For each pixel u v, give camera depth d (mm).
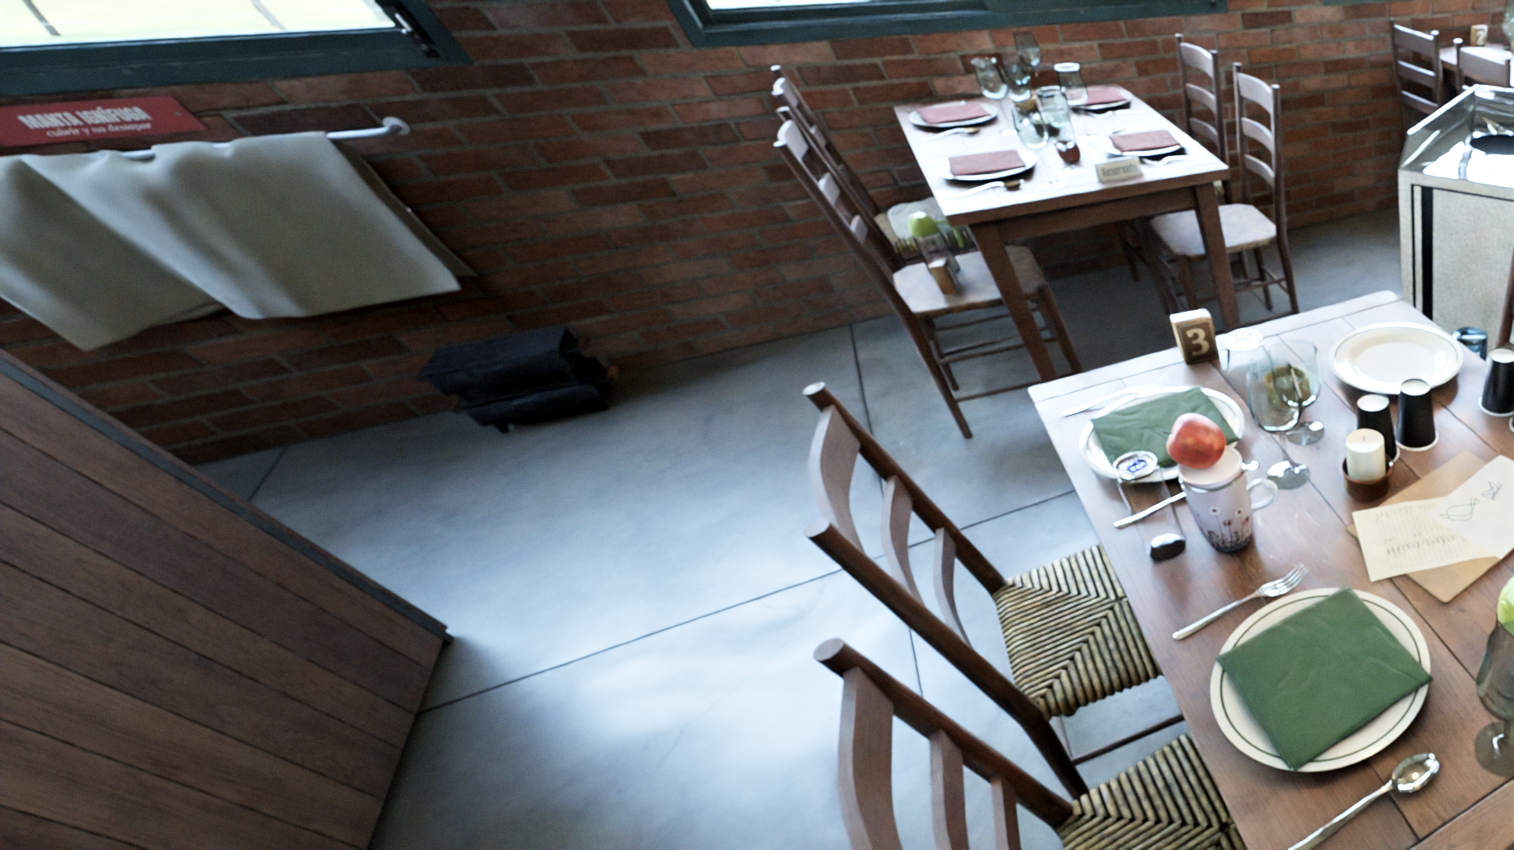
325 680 1454
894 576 979
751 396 2533
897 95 2591
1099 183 2093
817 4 2386
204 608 1318
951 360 2234
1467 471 1193
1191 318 1357
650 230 2436
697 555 1991
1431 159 1850
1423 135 1877
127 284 1906
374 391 2297
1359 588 1005
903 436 2402
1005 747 1612
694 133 2363
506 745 1574
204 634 1301
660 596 1884
